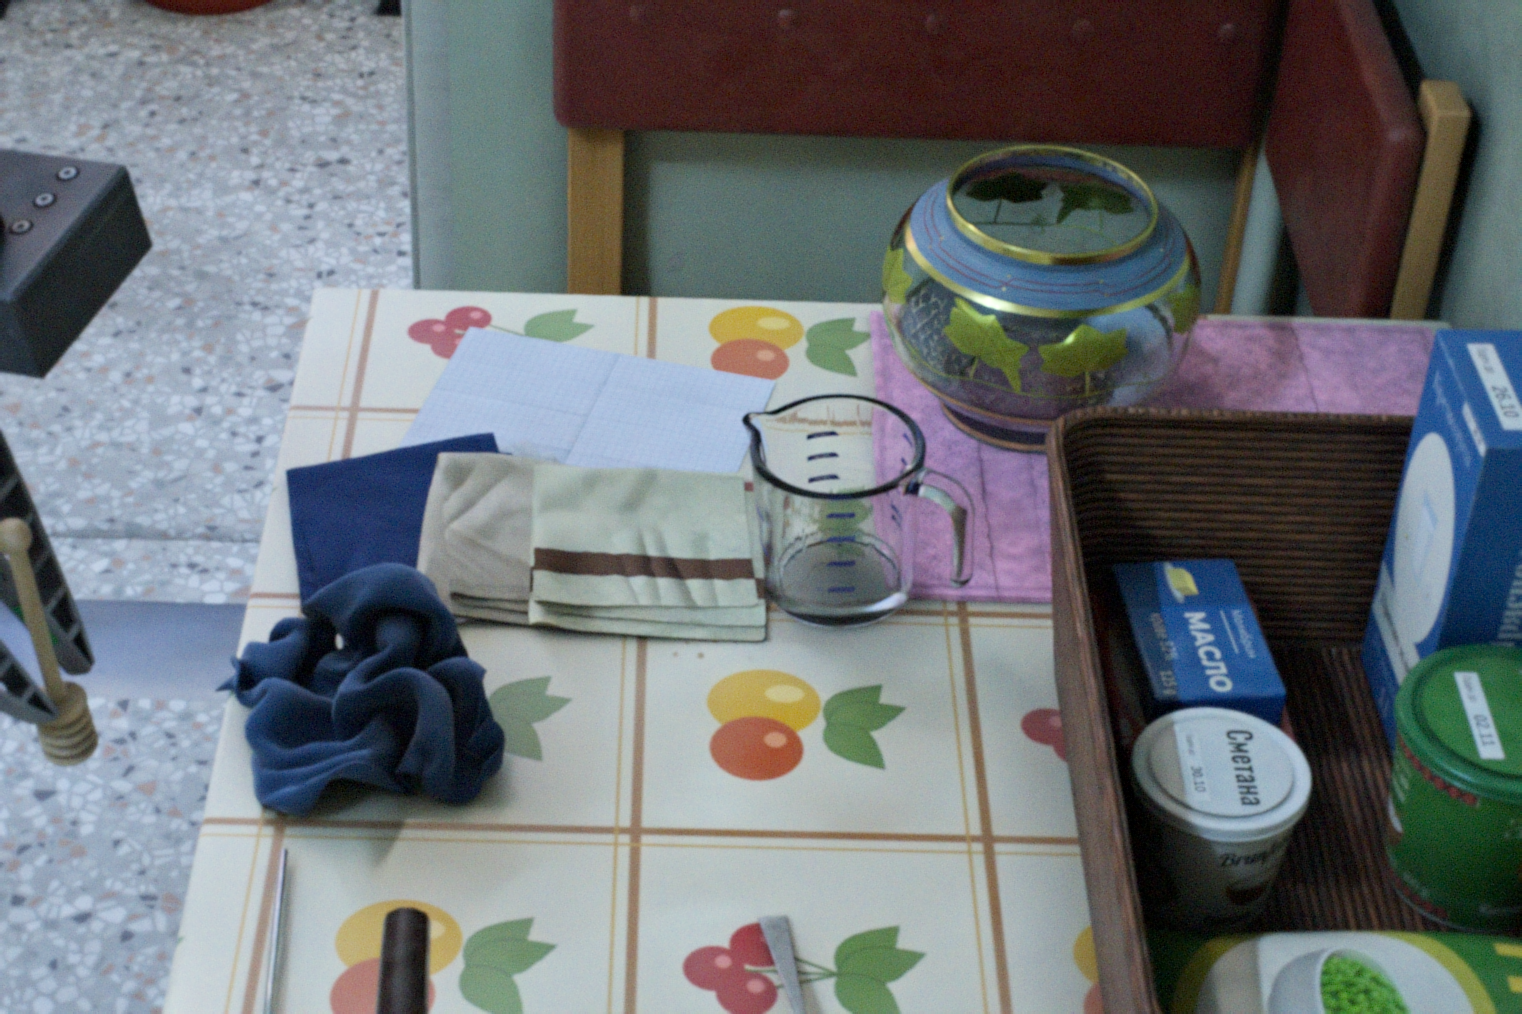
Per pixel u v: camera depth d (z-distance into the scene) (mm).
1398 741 1202
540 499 1419
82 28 3381
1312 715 1331
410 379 1527
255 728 1261
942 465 1479
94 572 2558
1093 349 1409
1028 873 1245
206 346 2855
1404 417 1307
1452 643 1245
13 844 2276
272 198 3089
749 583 1392
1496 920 1214
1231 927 1207
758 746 1303
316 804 1259
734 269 2067
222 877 1220
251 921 1200
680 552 1407
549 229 2044
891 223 2045
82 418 2746
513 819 1257
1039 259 1407
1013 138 1932
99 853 2272
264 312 2909
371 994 1170
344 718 1272
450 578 1365
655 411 1512
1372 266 1654
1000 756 1305
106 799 2322
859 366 1557
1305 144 1802
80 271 811
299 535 1405
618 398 1520
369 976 1178
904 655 1360
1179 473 1319
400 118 3242
